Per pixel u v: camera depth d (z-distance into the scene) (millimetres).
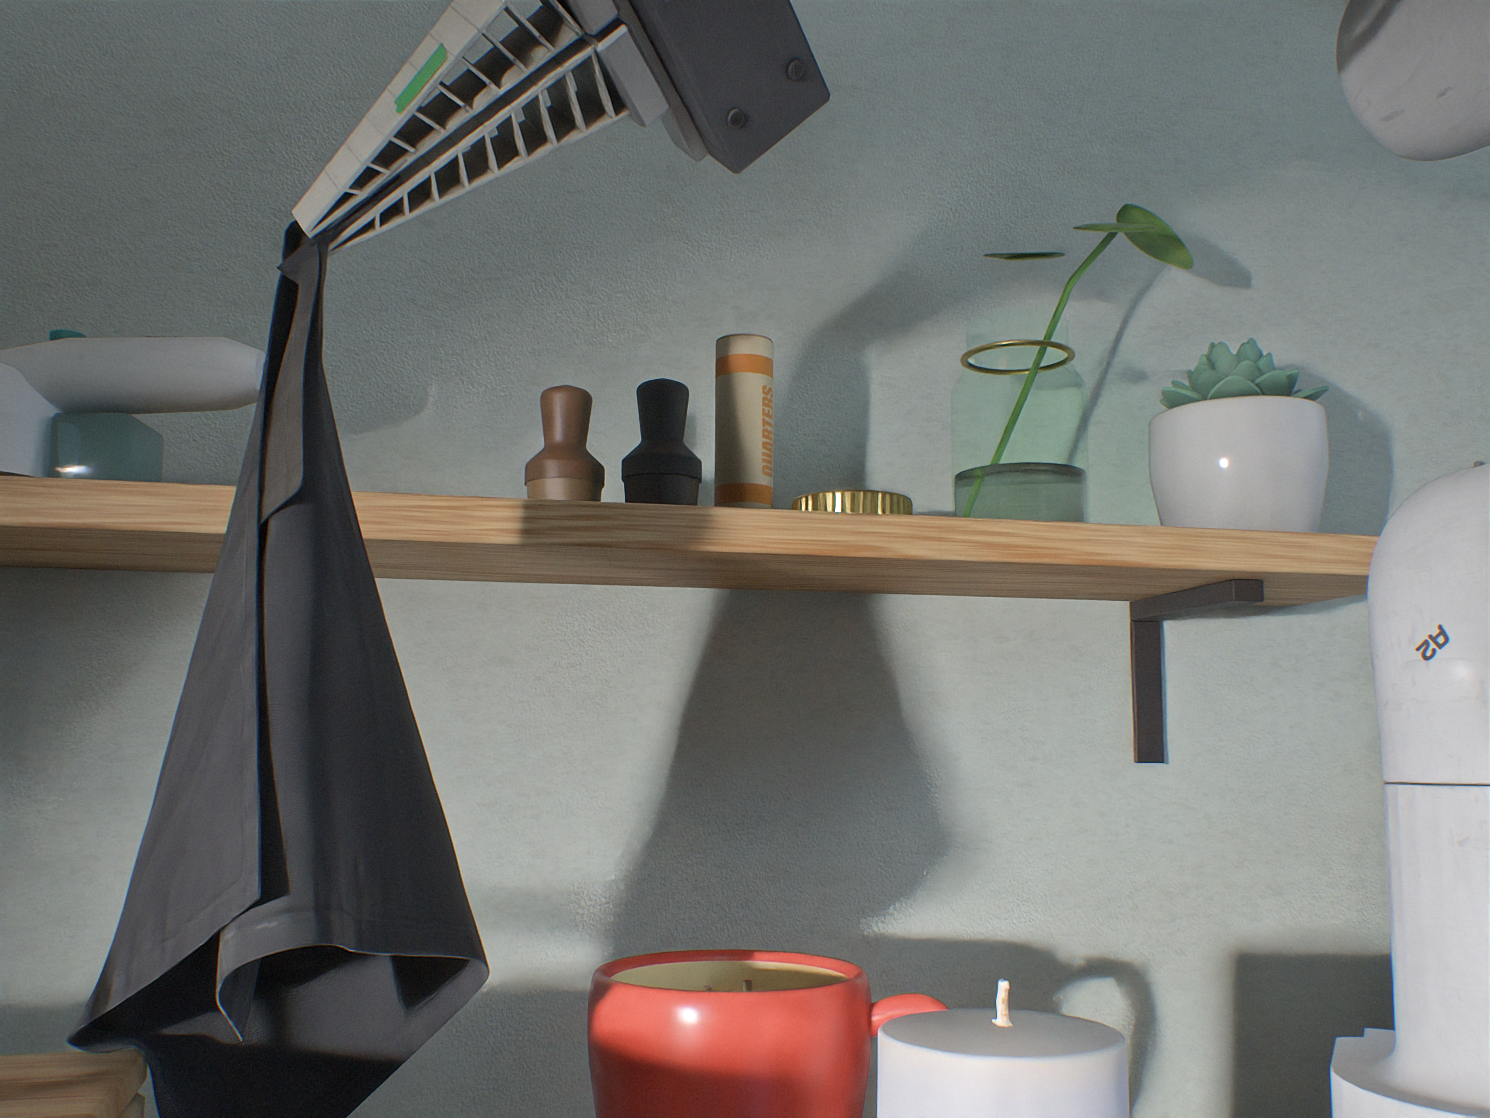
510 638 642
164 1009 414
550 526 527
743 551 543
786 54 419
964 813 678
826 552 549
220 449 625
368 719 378
